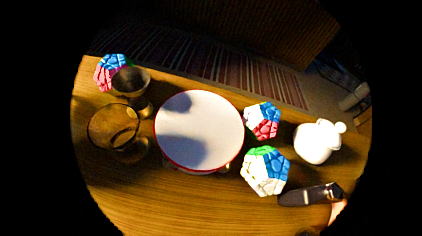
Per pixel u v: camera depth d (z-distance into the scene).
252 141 0.284
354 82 3.341
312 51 1.890
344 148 0.368
